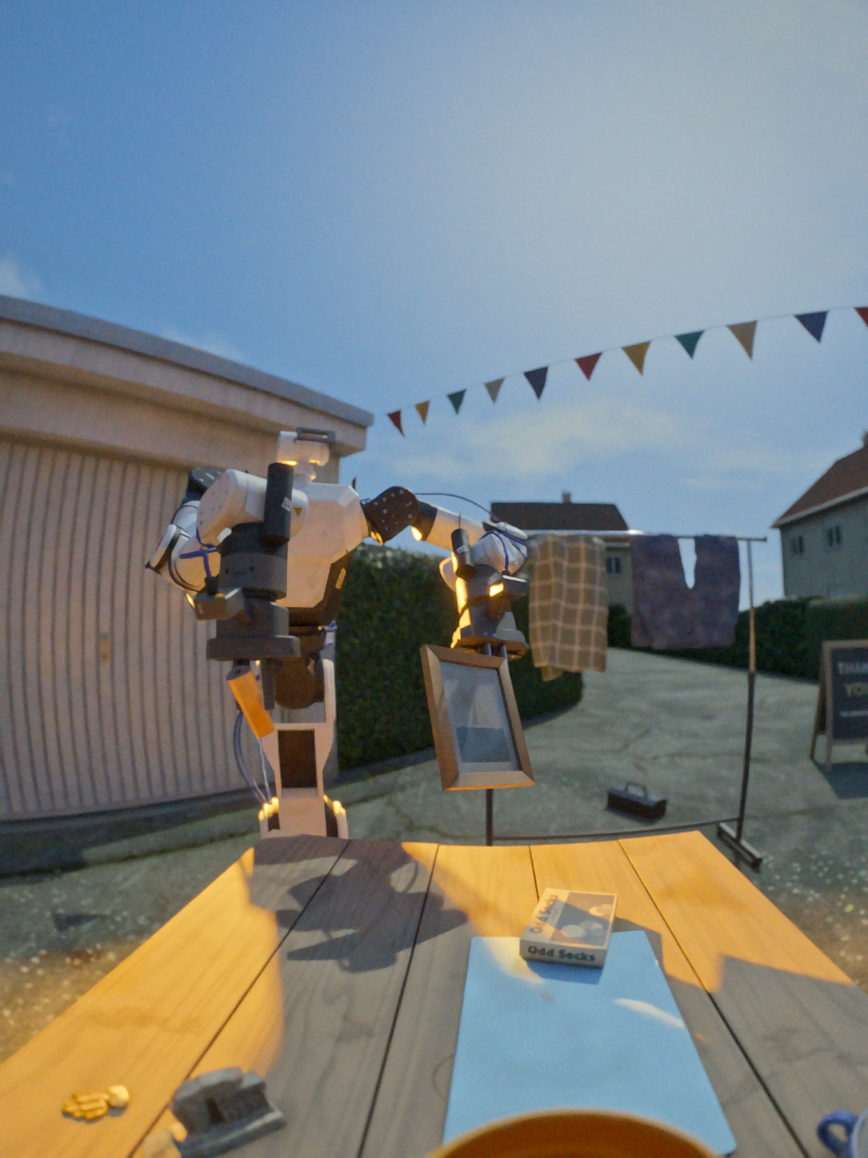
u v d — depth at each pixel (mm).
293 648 531
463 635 753
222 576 520
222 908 459
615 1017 311
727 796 2623
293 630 970
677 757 3617
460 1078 246
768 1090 184
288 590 922
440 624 4207
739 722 4697
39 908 978
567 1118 132
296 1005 318
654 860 635
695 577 1972
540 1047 281
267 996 322
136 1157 92
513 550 957
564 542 1996
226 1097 159
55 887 1147
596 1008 327
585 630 1949
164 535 671
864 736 2676
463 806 2746
